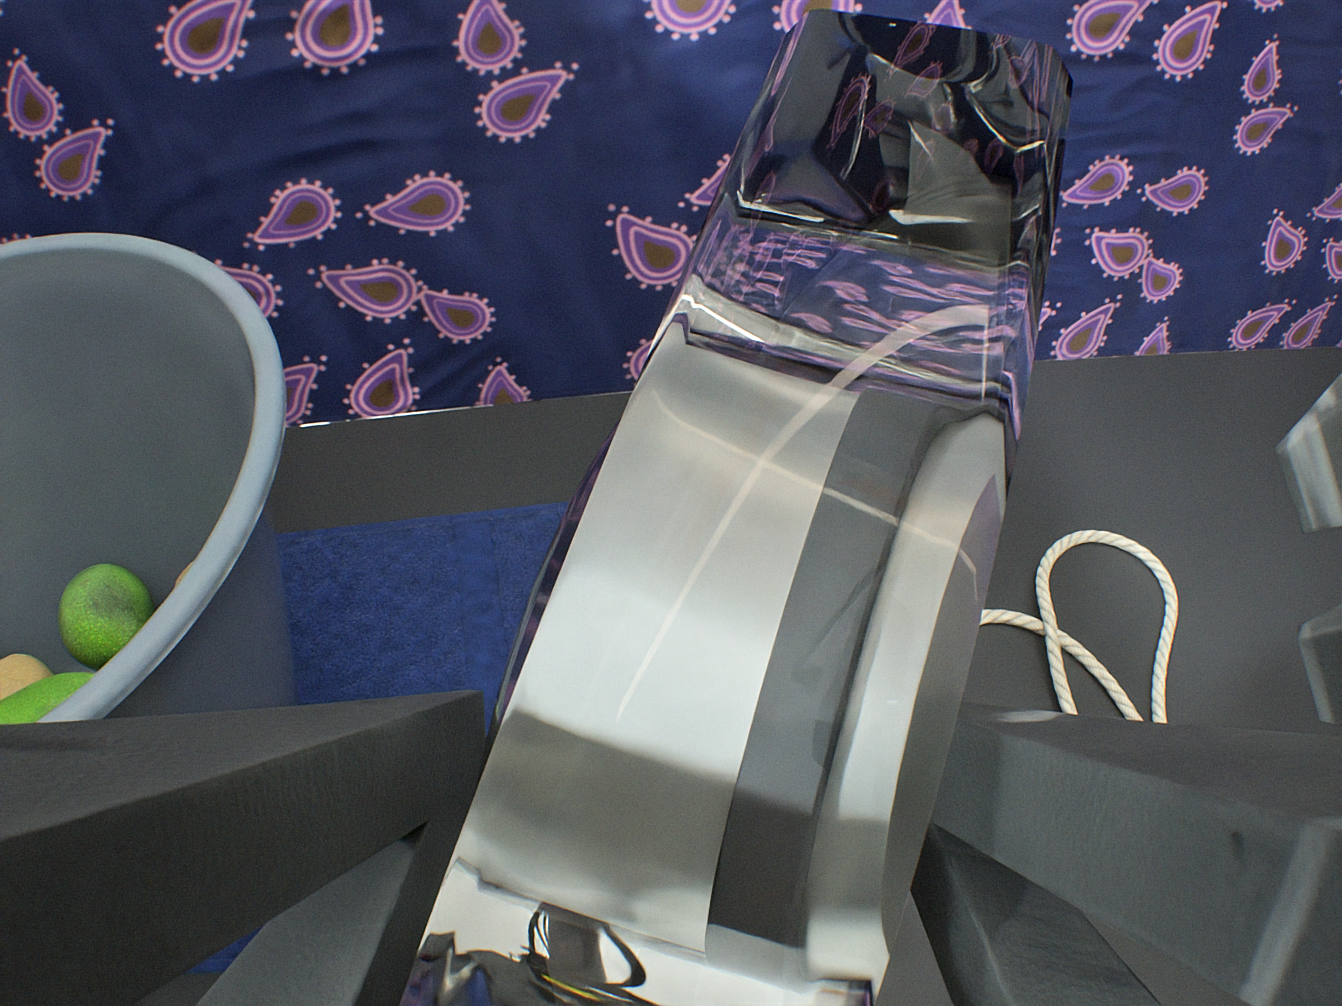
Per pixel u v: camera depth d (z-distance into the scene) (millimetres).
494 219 634
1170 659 639
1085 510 728
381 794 69
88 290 414
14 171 505
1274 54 646
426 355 702
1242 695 621
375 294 653
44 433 460
